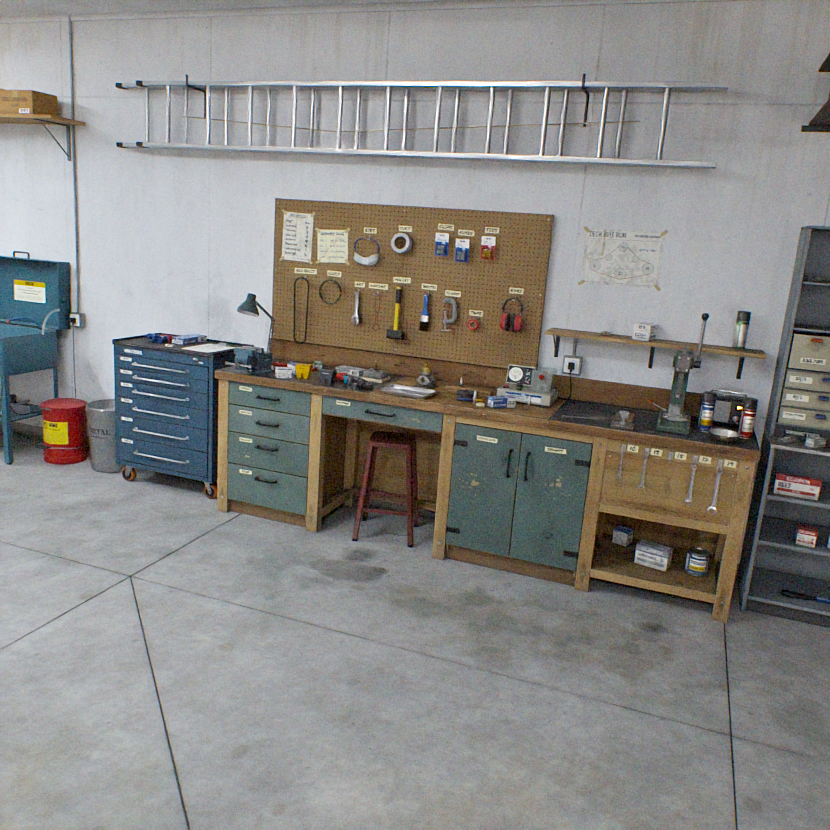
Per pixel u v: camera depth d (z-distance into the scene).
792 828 2.445
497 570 4.191
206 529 4.462
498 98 4.269
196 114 4.959
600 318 4.305
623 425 3.810
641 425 3.894
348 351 4.867
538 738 2.799
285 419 4.448
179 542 4.258
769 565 4.226
